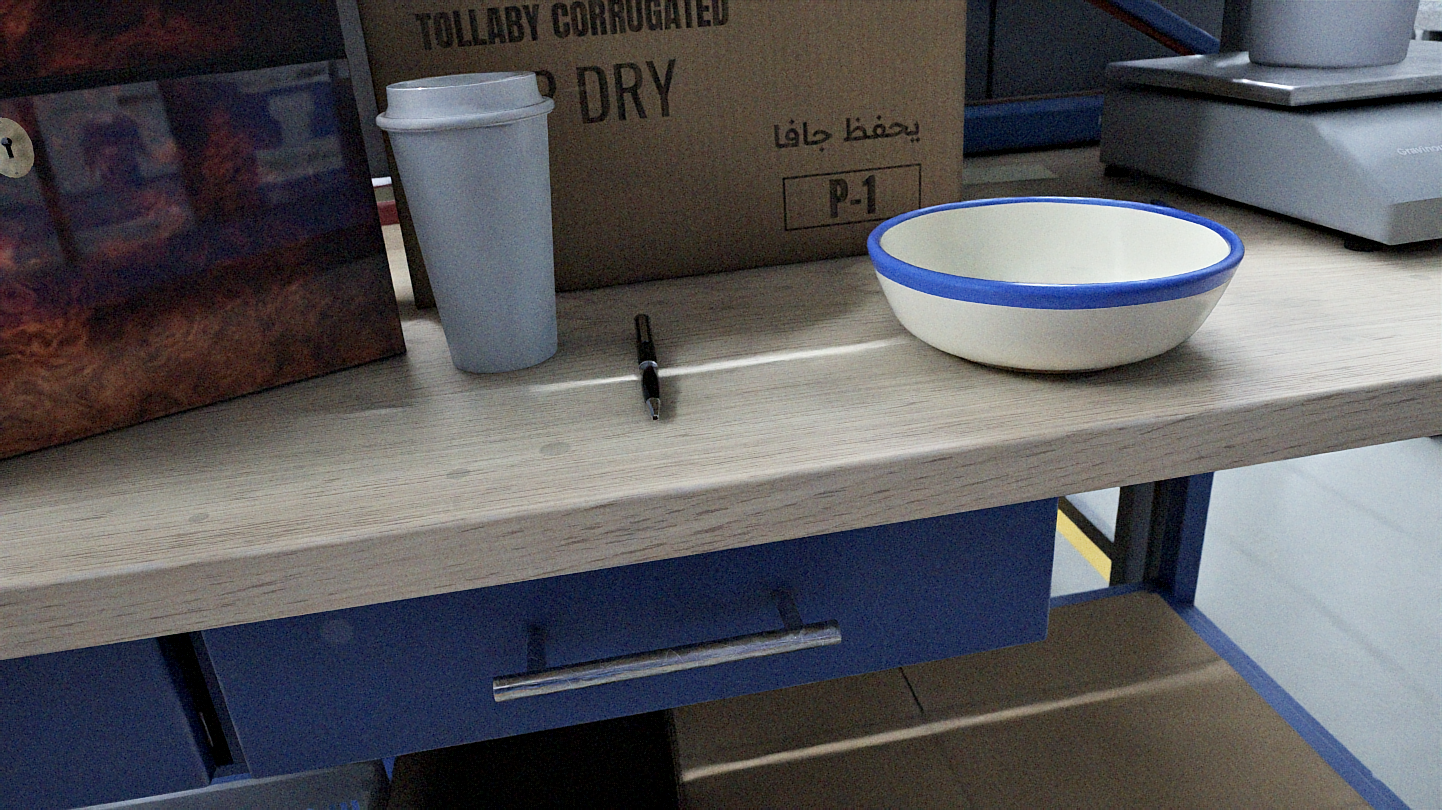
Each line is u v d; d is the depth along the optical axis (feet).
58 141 1.527
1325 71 2.419
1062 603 4.602
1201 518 4.476
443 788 3.038
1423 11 6.502
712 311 2.084
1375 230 2.089
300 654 1.578
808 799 3.489
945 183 2.365
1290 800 3.328
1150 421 1.488
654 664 1.540
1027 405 1.556
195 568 1.293
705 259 2.317
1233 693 3.828
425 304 2.225
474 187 1.668
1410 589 5.533
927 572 1.746
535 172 1.730
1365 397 1.547
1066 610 4.386
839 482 1.426
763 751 3.720
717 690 1.761
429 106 1.615
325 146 1.760
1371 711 4.688
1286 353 1.680
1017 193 2.908
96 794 1.609
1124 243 1.939
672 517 1.397
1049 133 3.436
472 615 1.609
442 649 1.623
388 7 1.980
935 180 2.357
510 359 1.827
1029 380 1.645
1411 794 4.214
